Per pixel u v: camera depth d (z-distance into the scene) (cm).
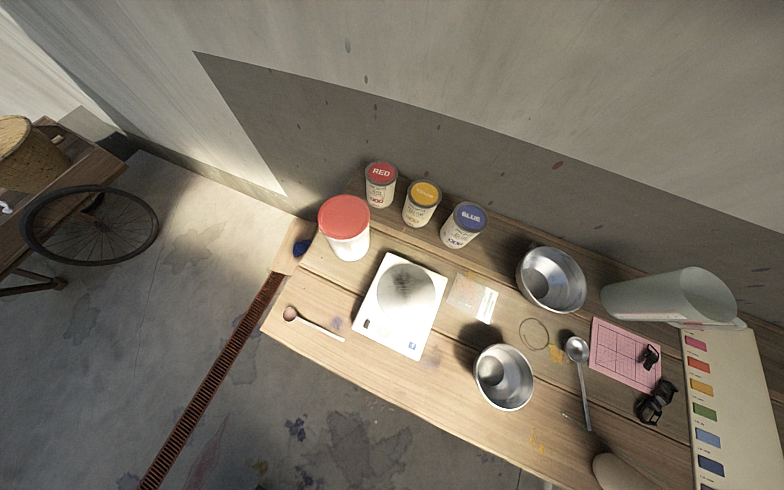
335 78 43.9
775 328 43.6
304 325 45.9
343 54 38.6
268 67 48.3
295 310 46.2
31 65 114.8
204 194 162.1
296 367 116.0
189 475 96.6
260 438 103.0
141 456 99.2
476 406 39.6
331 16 33.7
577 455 36.1
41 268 139.3
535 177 43.7
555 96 30.2
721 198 30.6
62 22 64.9
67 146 121.6
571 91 28.8
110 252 143.7
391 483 95.8
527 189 47.3
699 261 41.6
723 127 24.3
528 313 46.2
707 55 20.5
